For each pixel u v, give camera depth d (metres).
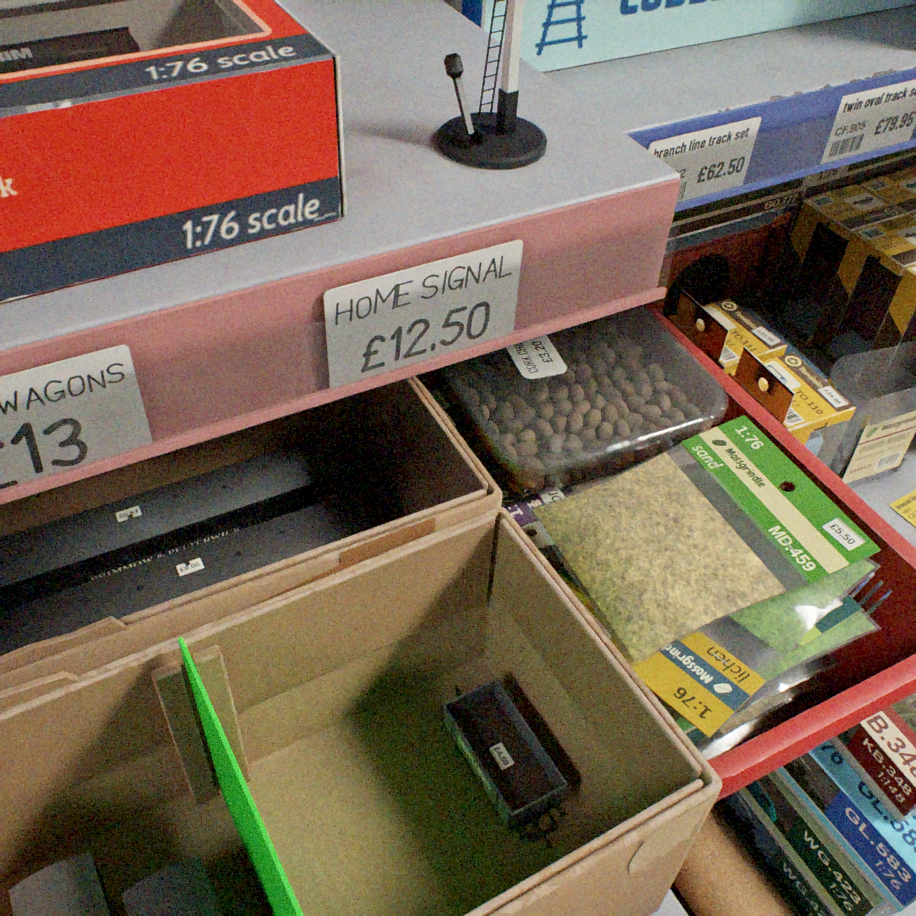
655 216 0.288
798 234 0.906
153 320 0.227
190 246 0.240
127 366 0.229
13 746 0.377
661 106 0.403
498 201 0.269
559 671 0.443
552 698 0.470
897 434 0.760
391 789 0.478
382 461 0.614
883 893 0.881
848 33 0.471
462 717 0.488
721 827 1.007
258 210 0.243
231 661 0.414
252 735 0.467
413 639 0.487
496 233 0.262
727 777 0.459
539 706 0.488
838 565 0.516
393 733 0.500
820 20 0.478
